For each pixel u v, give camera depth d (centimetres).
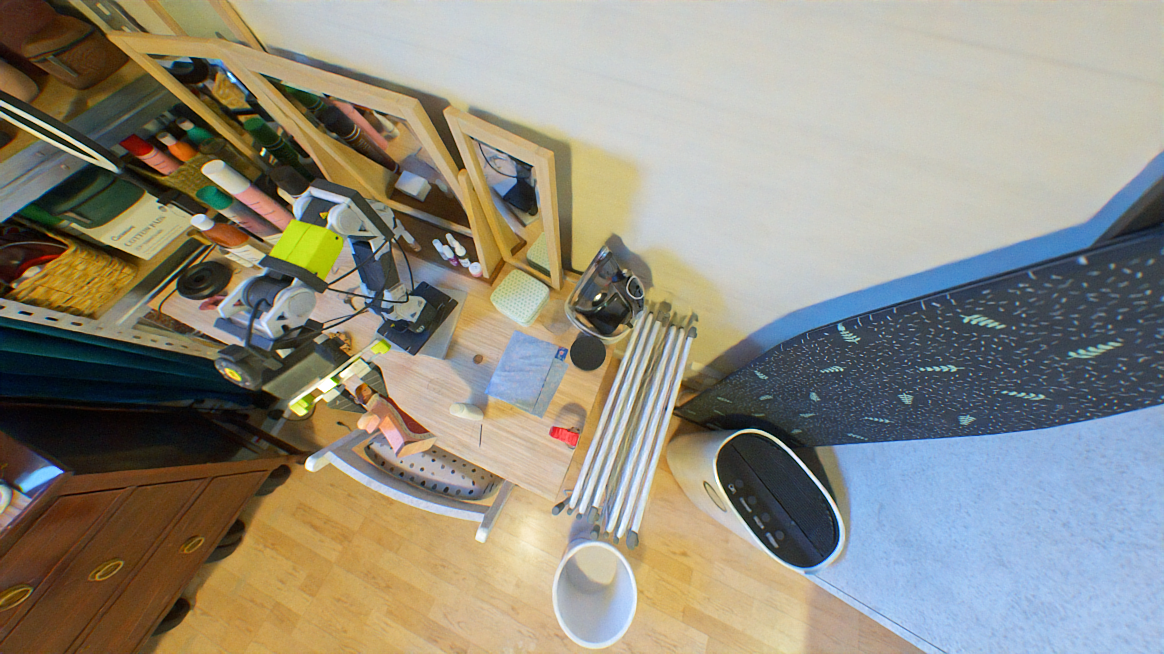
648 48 36.1
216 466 94.3
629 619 95.9
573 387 75.9
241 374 41.9
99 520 73.8
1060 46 25.0
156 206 84.0
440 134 63.2
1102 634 41.9
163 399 114.6
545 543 124.6
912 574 64.5
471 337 80.6
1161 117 26.1
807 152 39.2
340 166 78.0
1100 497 46.2
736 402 92.2
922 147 34.2
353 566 120.6
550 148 55.1
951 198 37.4
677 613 116.6
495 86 48.4
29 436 73.2
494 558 122.4
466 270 86.3
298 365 37.8
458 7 40.3
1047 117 28.6
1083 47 24.6
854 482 84.8
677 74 37.3
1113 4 22.5
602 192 59.6
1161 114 26.0
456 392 75.0
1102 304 32.9
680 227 59.7
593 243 76.2
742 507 83.8
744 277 65.2
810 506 82.0
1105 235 31.9
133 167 86.4
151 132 92.0
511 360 77.9
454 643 112.2
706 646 113.0
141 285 84.2
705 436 105.6
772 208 48.2
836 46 29.9
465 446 70.2
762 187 45.8
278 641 111.7
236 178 69.1
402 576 119.7
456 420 72.4
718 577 121.1
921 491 68.7
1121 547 43.0
